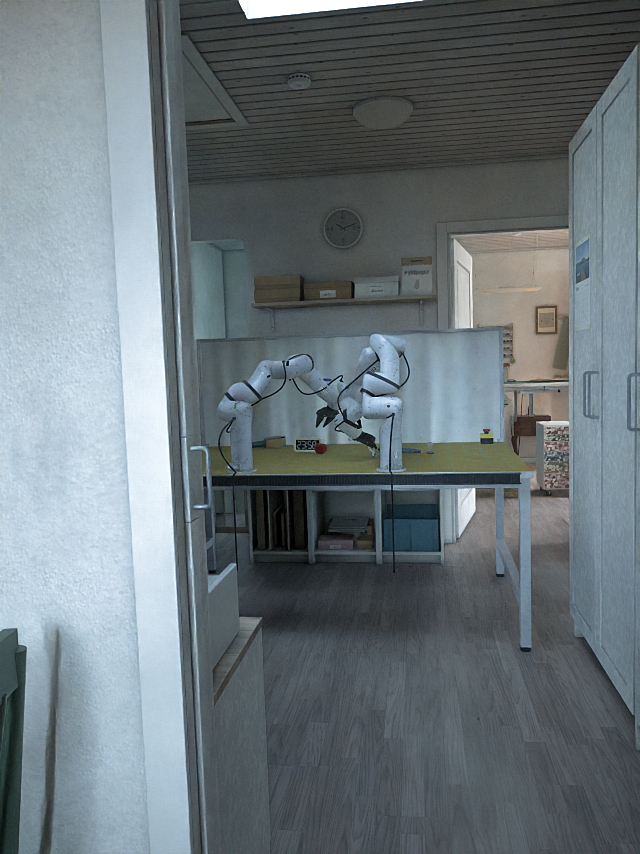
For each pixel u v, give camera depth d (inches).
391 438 110.61
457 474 111.16
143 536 39.33
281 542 178.82
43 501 40.55
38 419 40.12
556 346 315.86
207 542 159.02
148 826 41.59
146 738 40.46
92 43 37.67
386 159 171.65
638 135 78.65
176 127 40.14
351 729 91.38
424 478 112.05
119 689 41.01
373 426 158.46
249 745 59.65
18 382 40.07
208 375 162.85
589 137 100.37
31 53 38.17
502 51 113.81
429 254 178.37
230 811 53.42
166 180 39.45
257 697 62.90
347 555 169.46
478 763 82.66
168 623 39.61
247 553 180.87
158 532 39.18
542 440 243.10
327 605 139.30
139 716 41.00
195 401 43.38
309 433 159.77
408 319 180.60
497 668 108.08
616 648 92.11
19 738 36.82
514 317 317.17
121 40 36.89
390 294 171.85
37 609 41.25
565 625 124.60
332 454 140.54
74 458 40.04
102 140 38.09
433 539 164.97
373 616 132.32
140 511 39.21
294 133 150.09
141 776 41.34
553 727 90.18
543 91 131.62
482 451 137.26
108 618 40.68
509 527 199.48
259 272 184.73
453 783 78.89
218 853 46.14
